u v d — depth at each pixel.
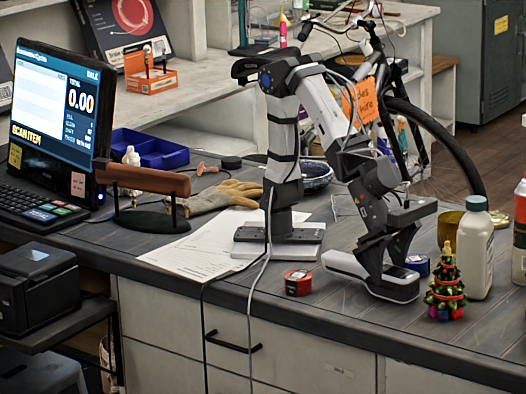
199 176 3.126
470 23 6.126
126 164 2.798
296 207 2.901
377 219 2.366
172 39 4.618
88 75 2.860
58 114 2.968
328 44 4.784
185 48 4.592
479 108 6.231
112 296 2.708
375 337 2.268
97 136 2.848
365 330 2.280
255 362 2.505
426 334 2.256
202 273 2.540
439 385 2.231
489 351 2.187
